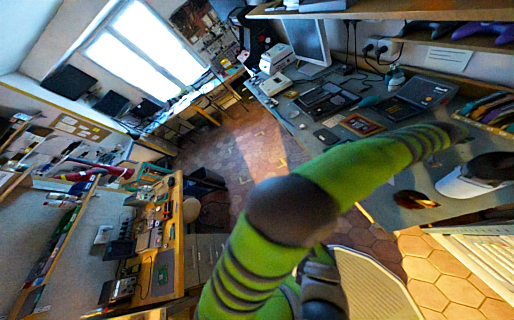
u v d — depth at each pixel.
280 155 1.995
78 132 2.474
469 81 0.567
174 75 2.684
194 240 1.181
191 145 3.326
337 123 0.825
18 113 1.901
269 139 2.251
